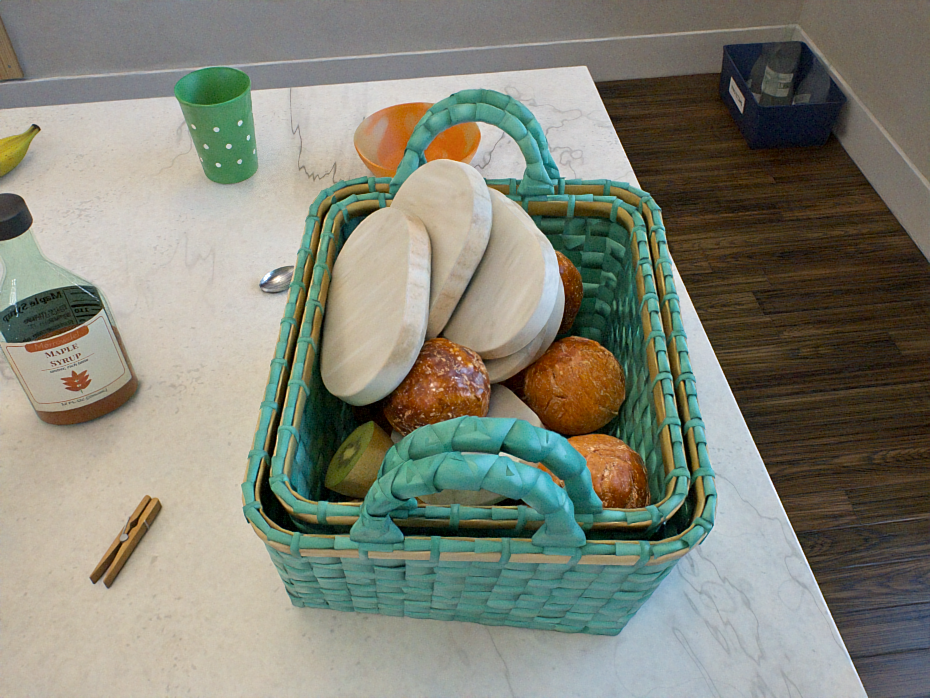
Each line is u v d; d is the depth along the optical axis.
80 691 0.572
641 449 0.568
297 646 0.592
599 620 0.567
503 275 0.583
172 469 0.693
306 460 0.568
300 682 0.575
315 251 0.638
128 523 0.646
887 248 2.273
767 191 2.445
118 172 0.968
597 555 0.457
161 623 0.604
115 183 0.954
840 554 1.667
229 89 0.937
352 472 0.573
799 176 2.491
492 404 0.621
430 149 0.969
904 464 1.807
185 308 0.819
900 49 2.298
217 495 0.676
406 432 0.571
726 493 0.671
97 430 0.721
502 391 0.632
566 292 0.654
